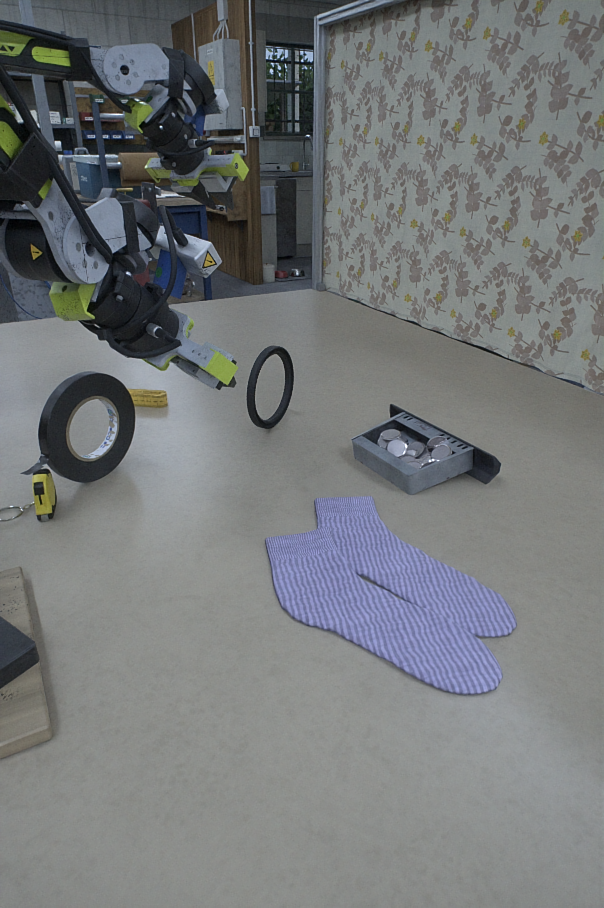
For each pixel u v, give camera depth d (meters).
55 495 0.631
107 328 0.558
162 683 0.420
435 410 0.857
